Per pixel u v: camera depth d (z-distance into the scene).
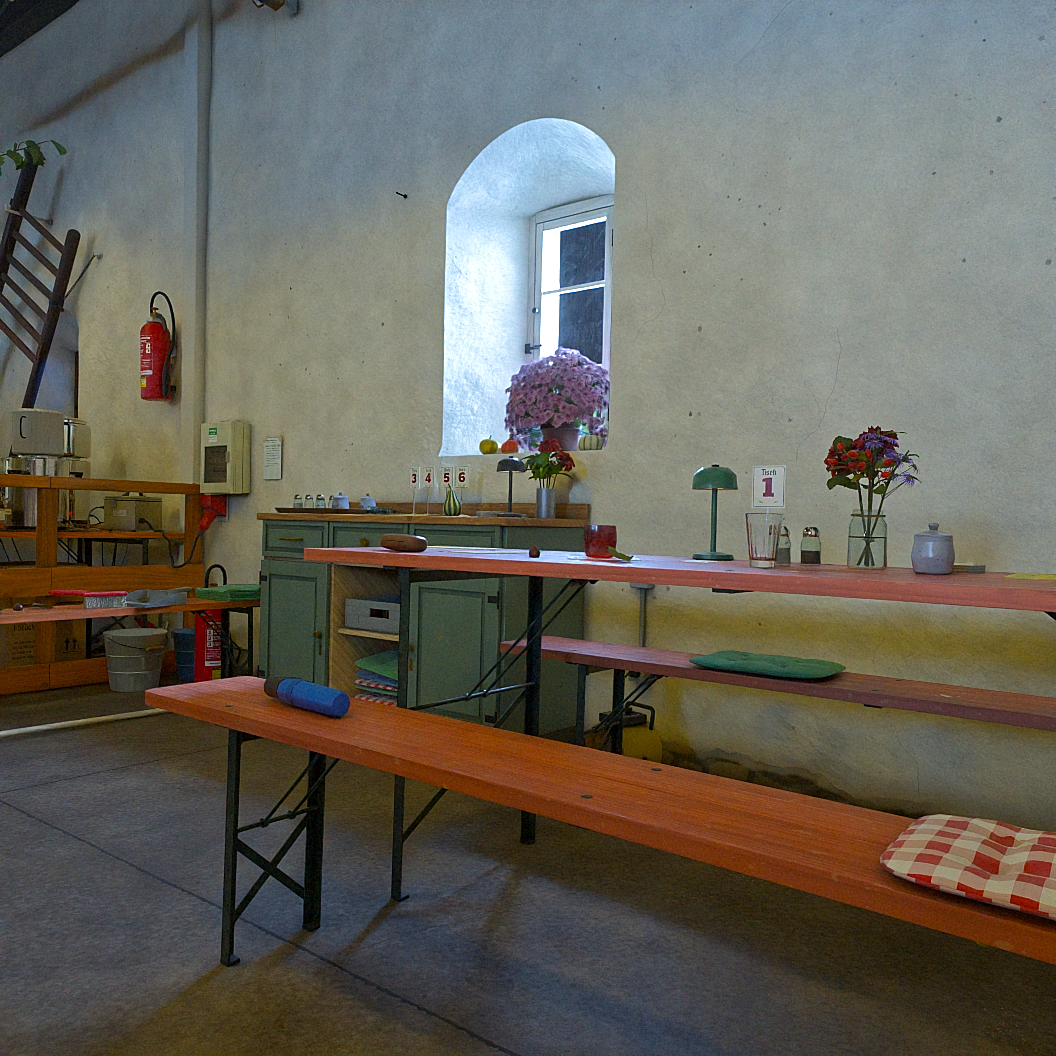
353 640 3.637
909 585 1.289
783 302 2.887
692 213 3.088
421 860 2.219
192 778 2.871
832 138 2.789
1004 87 2.496
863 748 2.725
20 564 4.873
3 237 6.042
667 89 3.157
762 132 2.932
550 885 2.084
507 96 3.607
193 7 4.902
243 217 4.738
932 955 1.796
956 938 1.874
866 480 2.721
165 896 1.987
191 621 4.799
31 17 6.078
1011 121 2.484
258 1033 1.472
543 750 1.428
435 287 3.865
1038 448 2.439
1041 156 2.439
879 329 2.698
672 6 3.153
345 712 1.629
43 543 4.203
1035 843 0.995
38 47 6.264
